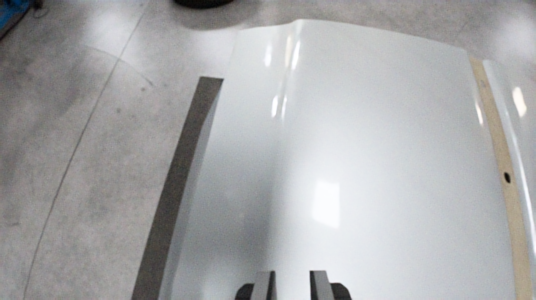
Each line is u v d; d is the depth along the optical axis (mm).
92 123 1383
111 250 1116
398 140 251
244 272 211
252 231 224
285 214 220
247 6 1659
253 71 316
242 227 229
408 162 240
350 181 231
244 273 210
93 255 1111
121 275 1073
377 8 1594
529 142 269
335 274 197
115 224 1161
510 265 201
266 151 258
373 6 1602
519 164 254
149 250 338
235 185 250
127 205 1193
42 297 1042
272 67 312
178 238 244
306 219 216
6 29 1843
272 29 347
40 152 1336
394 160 241
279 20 1591
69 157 1311
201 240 233
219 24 1609
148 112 1385
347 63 294
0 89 1560
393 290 192
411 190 228
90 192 1228
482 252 205
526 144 267
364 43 311
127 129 1352
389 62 298
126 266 1087
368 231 212
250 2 1673
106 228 1156
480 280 194
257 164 254
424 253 204
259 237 220
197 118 412
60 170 1285
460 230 213
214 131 288
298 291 192
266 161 253
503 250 207
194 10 1679
